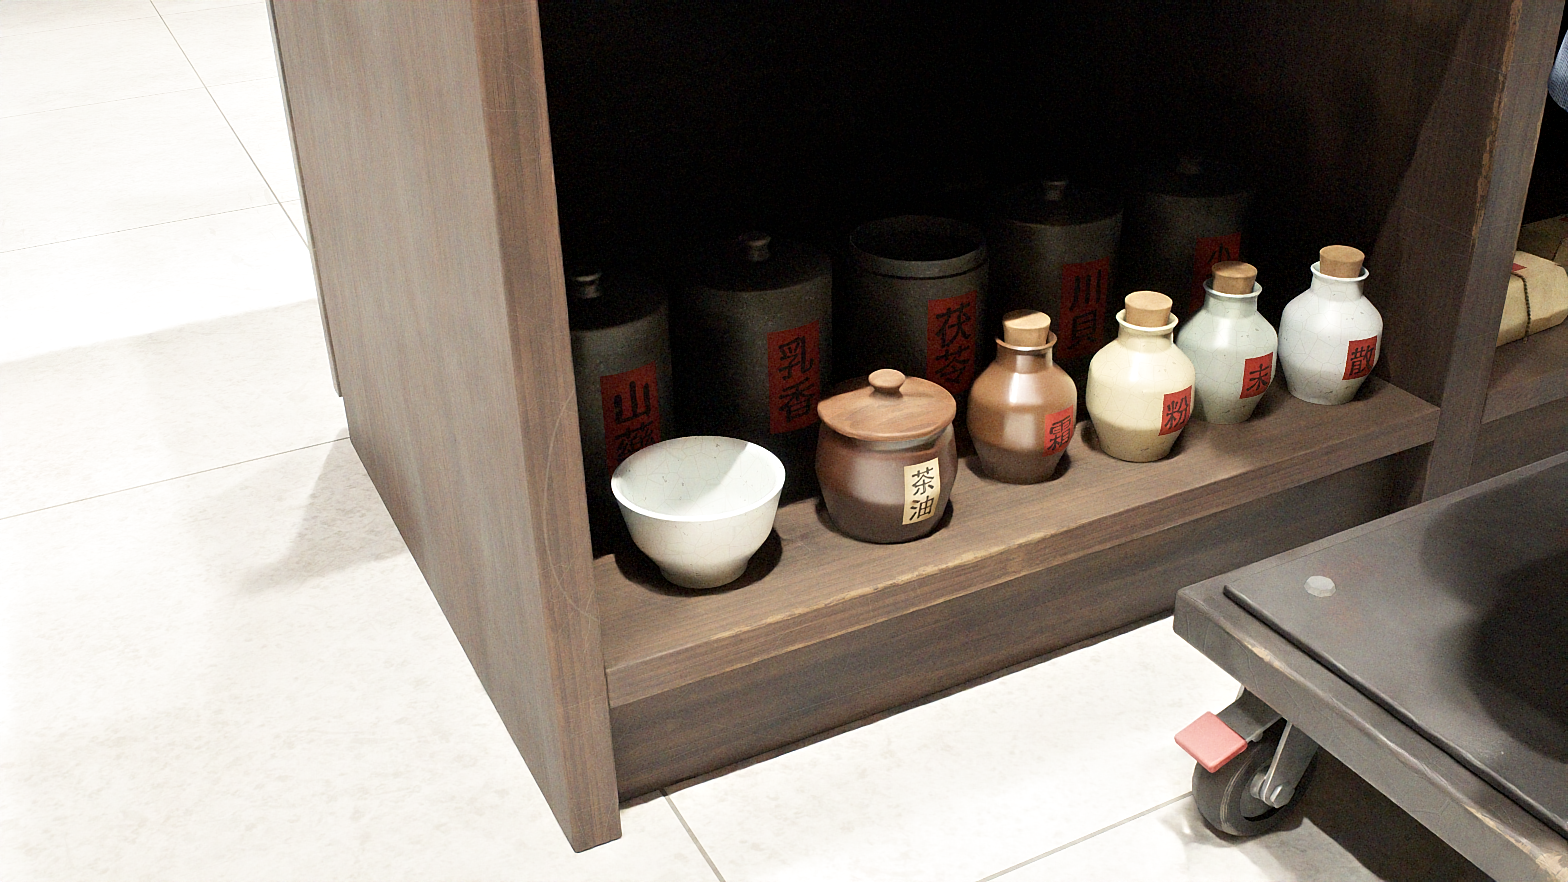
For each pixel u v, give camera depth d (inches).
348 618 34.72
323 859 27.61
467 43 20.88
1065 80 44.20
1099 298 35.51
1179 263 36.53
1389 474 35.96
